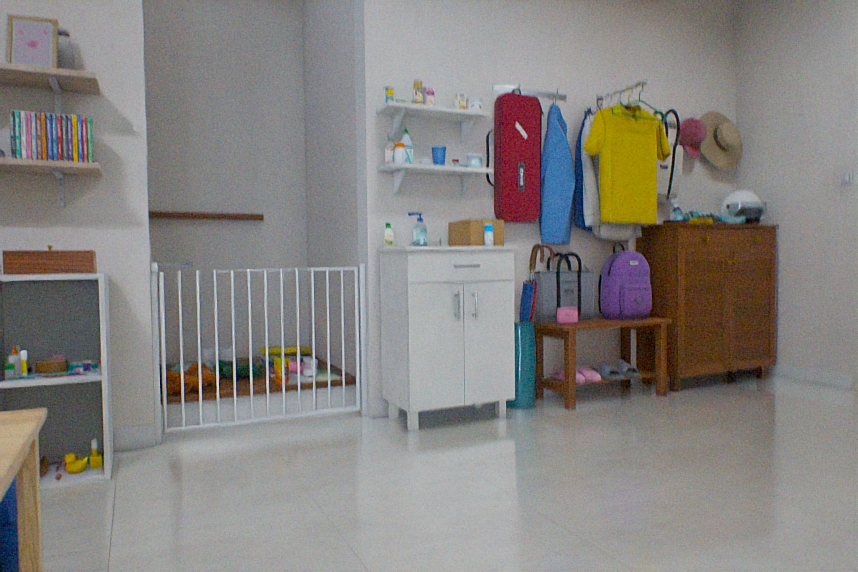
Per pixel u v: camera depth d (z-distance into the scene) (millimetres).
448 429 2835
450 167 3032
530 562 1572
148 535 1758
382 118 3048
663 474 2204
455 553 1626
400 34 3079
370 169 3027
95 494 2081
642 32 3787
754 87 4049
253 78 3932
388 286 2946
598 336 3694
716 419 2951
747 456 2393
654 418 2984
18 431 1050
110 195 2531
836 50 3573
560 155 3386
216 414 2909
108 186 2527
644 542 1676
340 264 3448
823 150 3655
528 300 3190
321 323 3836
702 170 4049
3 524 1252
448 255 2820
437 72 3176
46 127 2264
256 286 3973
